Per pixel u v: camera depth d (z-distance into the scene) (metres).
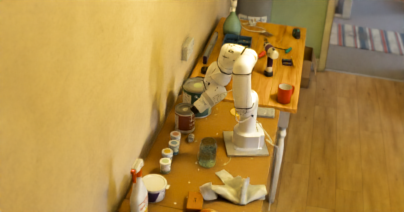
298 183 3.467
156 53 2.391
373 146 3.874
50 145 1.433
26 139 1.287
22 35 1.190
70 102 1.528
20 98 1.228
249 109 2.265
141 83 2.229
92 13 1.587
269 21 4.537
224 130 2.611
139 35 2.096
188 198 2.123
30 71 1.257
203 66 3.138
